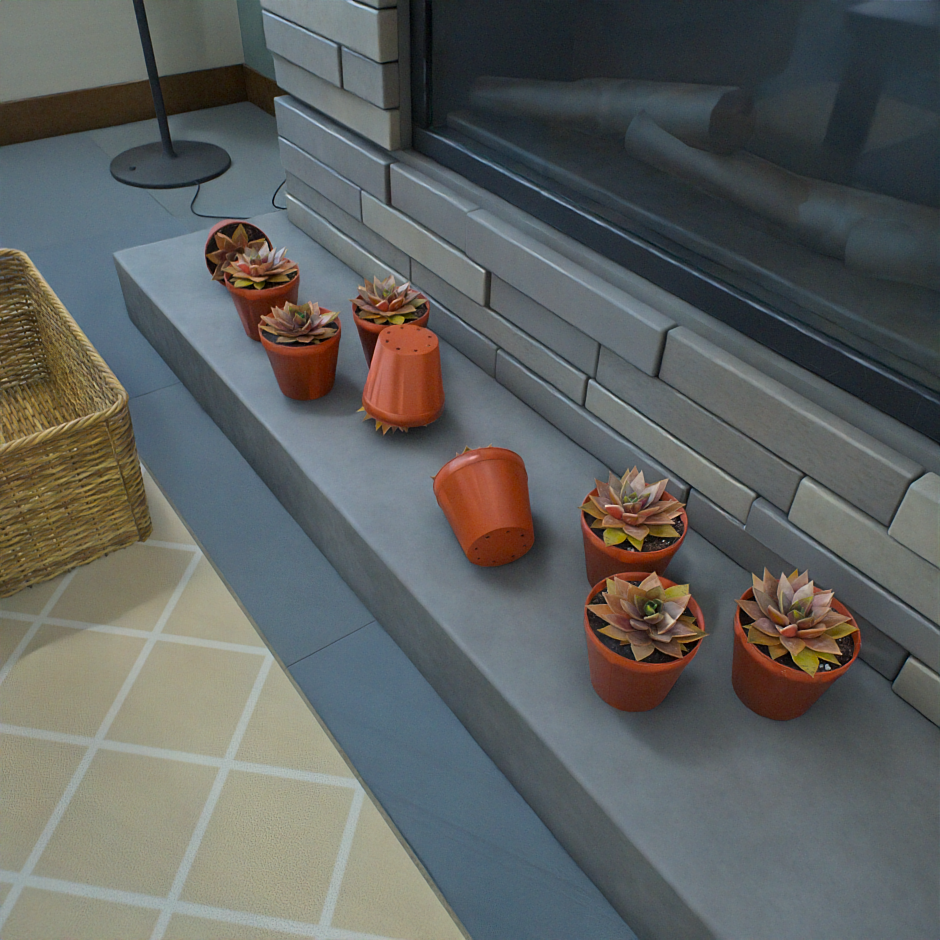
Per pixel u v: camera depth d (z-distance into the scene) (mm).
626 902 746
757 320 828
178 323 1275
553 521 973
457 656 852
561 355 1048
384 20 1086
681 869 676
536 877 797
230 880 781
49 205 1878
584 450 1071
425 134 1168
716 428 879
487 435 1089
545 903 779
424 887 781
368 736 905
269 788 850
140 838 809
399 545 938
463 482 891
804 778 738
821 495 792
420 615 893
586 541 851
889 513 745
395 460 1047
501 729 830
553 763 761
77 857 794
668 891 675
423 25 1082
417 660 953
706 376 861
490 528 861
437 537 948
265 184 1996
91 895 768
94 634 989
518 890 788
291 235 1506
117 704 919
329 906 766
